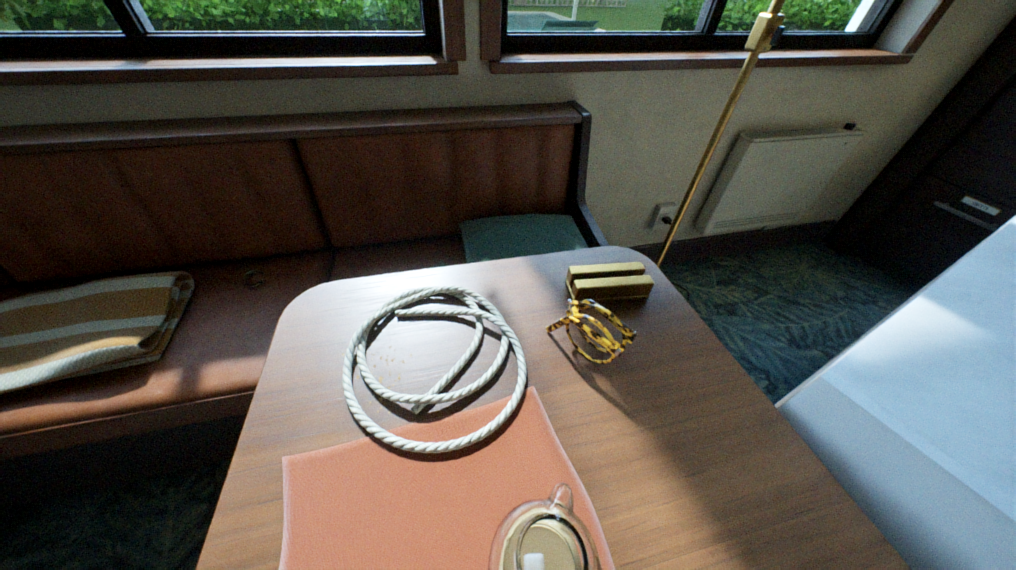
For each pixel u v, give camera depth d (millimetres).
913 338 404
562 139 986
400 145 901
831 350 1359
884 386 355
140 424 708
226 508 318
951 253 1449
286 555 294
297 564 289
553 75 1001
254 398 397
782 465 360
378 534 306
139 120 841
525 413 392
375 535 306
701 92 1145
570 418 390
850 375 364
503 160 978
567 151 1015
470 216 1055
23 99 776
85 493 932
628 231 1523
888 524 370
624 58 1003
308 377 419
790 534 315
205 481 961
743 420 394
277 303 883
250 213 904
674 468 354
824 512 329
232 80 817
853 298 1582
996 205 1316
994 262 517
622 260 603
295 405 392
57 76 741
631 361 449
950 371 371
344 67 848
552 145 988
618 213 1435
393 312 500
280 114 901
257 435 367
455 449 357
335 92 905
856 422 366
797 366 1299
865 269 1741
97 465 801
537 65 945
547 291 541
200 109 863
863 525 322
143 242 881
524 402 402
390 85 923
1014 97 1244
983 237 1358
